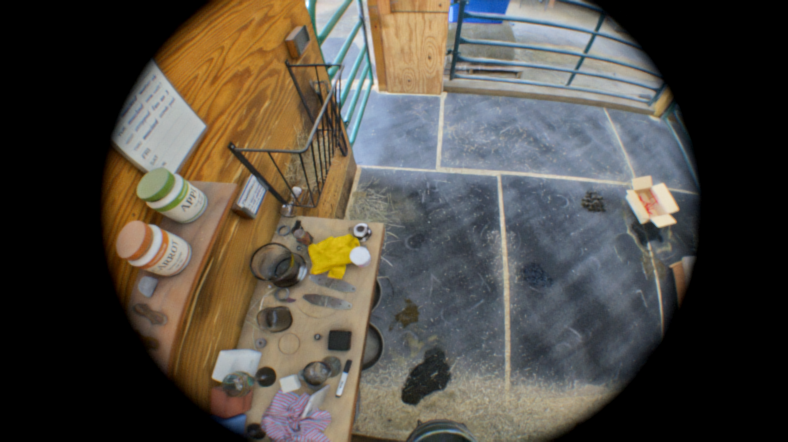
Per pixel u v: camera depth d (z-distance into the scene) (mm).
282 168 1107
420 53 2364
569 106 2668
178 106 552
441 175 2249
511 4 4191
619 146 2362
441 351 1567
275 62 944
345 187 2026
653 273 1722
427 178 2239
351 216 2078
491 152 2360
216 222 552
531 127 2510
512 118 2581
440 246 1921
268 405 762
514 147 2382
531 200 2089
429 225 2011
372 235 1068
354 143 2480
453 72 2593
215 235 547
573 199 2078
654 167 2222
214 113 693
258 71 855
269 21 851
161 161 531
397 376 1503
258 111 895
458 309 1693
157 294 470
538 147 2374
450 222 2017
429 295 1747
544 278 1767
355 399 811
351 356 844
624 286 1696
